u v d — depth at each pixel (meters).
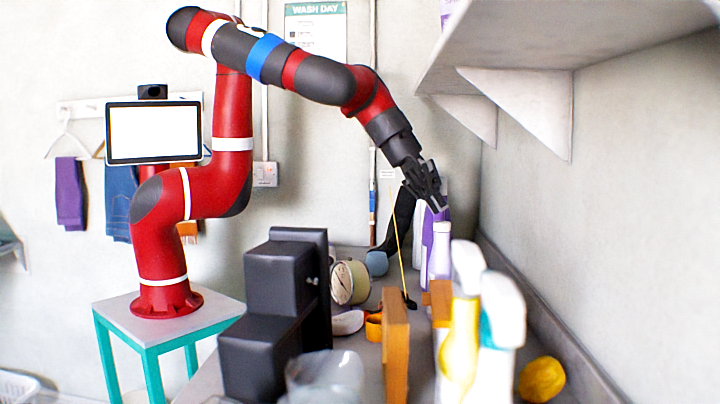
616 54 0.516
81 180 1.597
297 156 1.534
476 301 0.550
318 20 1.456
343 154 1.524
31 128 1.577
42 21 1.506
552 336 0.740
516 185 1.062
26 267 1.672
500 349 0.406
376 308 1.005
